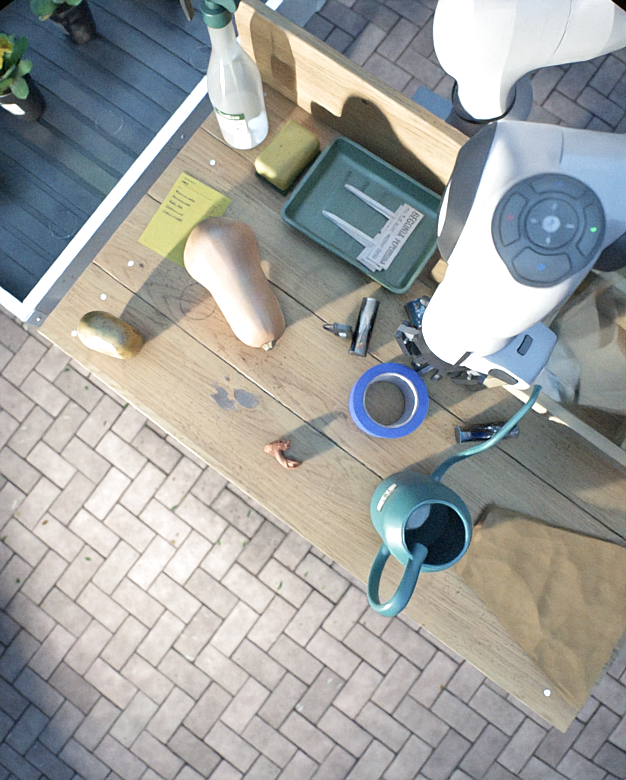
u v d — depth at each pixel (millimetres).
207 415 621
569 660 570
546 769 1382
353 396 547
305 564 1457
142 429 1508
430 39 1608
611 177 265
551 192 227
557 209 227
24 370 1535
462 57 420
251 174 651
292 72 600
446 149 540
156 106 835
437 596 593
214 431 619
